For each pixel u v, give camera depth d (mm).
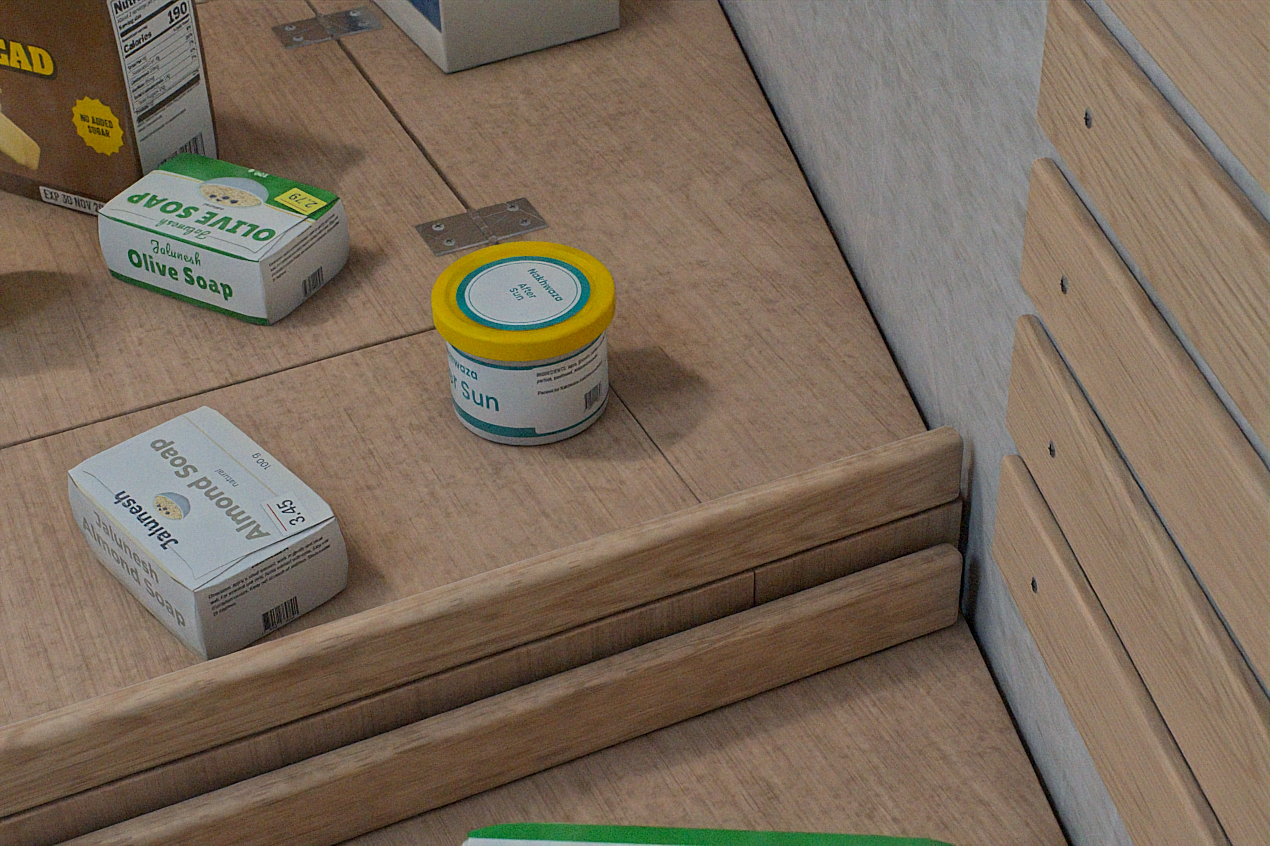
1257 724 494
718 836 450
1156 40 501
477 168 942
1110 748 601
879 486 712
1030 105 621
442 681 674
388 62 1032
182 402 802
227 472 710
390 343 830
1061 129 575
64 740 620
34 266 887
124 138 880
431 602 657
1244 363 474
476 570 715
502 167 942
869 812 678
